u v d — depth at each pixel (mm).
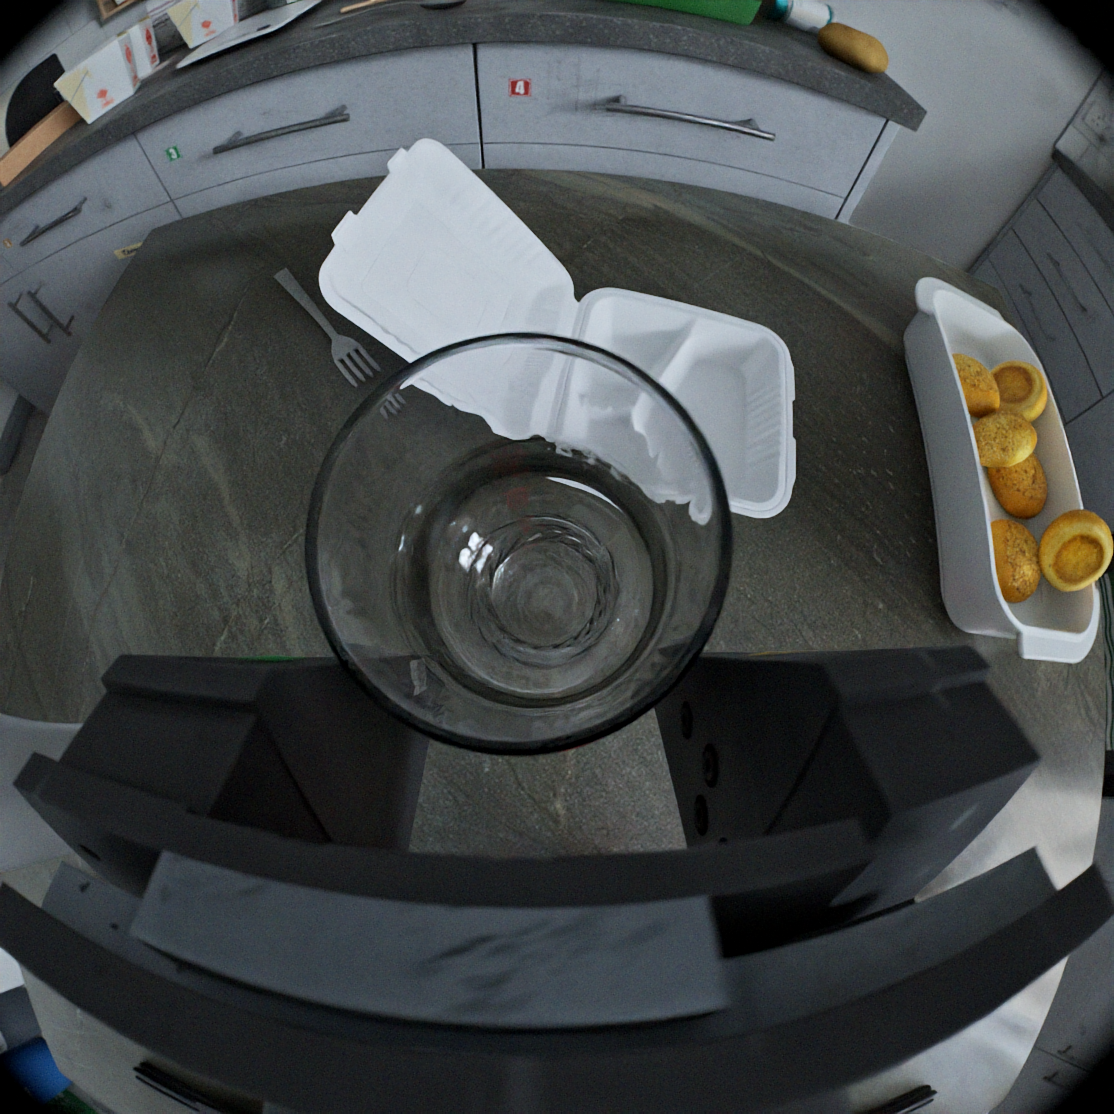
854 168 438
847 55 287
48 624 294
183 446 340
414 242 251
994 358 361
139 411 350
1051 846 259
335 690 65
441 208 260
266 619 306
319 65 339
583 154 502
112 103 295
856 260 422
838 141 406
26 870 226
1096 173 440
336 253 191
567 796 283
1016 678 304
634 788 285
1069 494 283
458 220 271
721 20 312
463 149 495
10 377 771
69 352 759
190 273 399
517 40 319
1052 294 704
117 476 332
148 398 354
